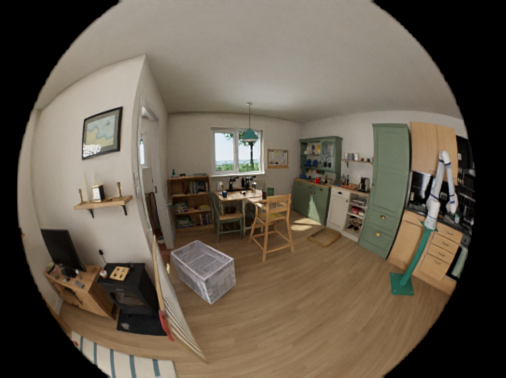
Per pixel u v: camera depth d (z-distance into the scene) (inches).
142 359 11.79
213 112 104.52
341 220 91.11
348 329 24.50
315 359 17.52
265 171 133.51
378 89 35.94
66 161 19.85
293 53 32.66
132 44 15.31
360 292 39.23
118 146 29.07
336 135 101.96
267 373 15.86
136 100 29.58
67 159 19.99
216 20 17.16
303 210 130.85
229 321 37.25
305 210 128.21
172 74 42.43
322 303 40.73
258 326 35.05
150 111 47.83
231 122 111.97
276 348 25.31
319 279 54.56
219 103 87.38
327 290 46.84
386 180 54.37
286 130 132.66
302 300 44.64
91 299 16.74
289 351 23.30
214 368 17.44
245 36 25.51
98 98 21.17
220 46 30.09
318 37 20.76
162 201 74.12
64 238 16.72
